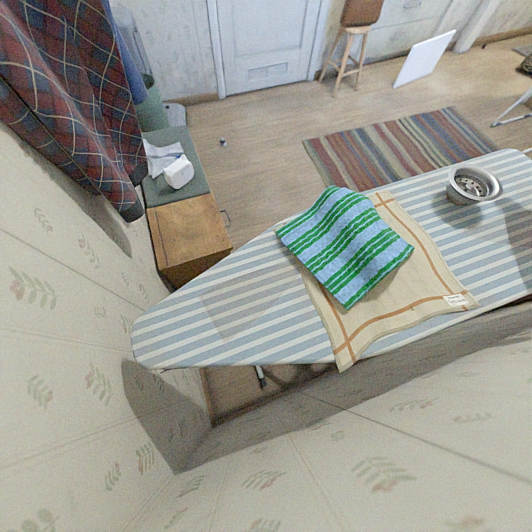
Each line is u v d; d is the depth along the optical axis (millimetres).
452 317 469
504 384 340
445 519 171
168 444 573
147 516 394
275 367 1210
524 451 205
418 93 2270
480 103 2217
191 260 968
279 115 2091
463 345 673
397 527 179
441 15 2299
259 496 303
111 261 583
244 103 2151
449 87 2318
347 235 489
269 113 2099
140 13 1566
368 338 446
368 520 196
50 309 341
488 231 559
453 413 313
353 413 465
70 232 452
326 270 487
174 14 1624
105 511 327
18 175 369
